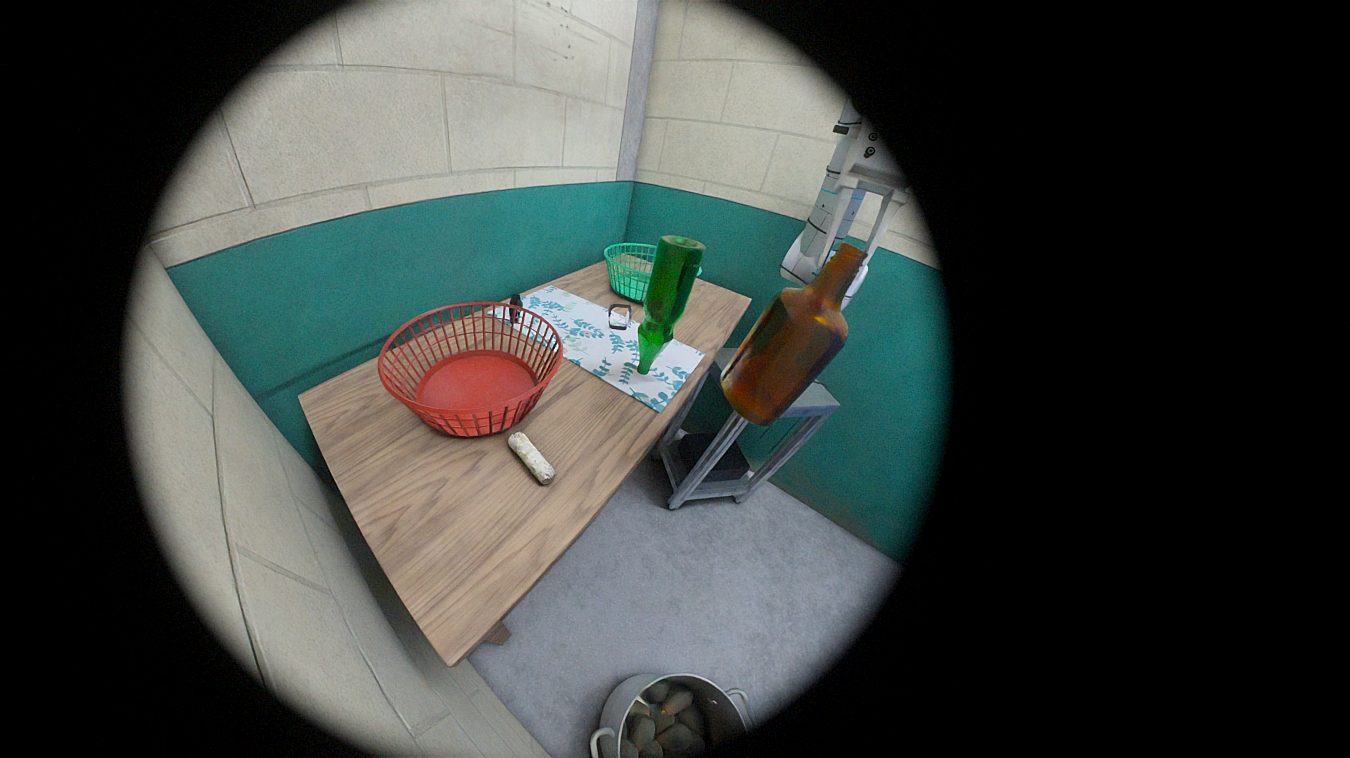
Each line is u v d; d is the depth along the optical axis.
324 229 0.481
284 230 0.432
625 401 0.577
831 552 1.022
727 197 0.932
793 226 0.828
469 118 0.563
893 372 0.769
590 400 0.577
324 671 0.196
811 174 0.720
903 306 0.683
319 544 0.406
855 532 1.056
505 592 0.322
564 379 0.622
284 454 0.519
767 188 0.829
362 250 0.553
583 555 1.082
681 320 0.840
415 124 0.497
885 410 0.827
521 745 0.495
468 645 0.276
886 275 0.688
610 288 0.989
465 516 0.394
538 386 0.430
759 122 0.745
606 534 1.147
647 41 0.778
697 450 1.180
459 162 0.604
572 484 0.438
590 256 1.176
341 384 0.587
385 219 0.556
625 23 0.682
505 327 0.772
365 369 0.627
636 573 1.026
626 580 1.007
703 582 0.987
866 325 0.785
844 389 0.914
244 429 0.381
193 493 0.187
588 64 0.686
